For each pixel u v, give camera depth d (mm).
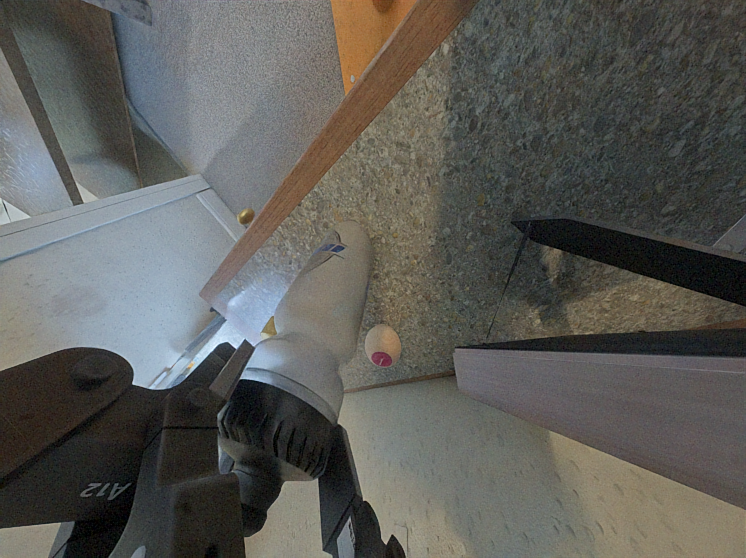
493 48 124
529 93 132
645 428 70
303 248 252
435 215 192
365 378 421
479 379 153
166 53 825
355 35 668
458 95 140
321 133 173
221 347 72
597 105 128
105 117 877
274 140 930
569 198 161
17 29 750
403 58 136
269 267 286
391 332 282
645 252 114
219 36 756
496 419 282
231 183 1112
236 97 862
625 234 112
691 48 109
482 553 216
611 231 116
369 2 620
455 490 262
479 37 123
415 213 195
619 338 129
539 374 107
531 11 113
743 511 151
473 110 143
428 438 323
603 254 139
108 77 778
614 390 78
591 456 211
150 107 967
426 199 185
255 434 66
